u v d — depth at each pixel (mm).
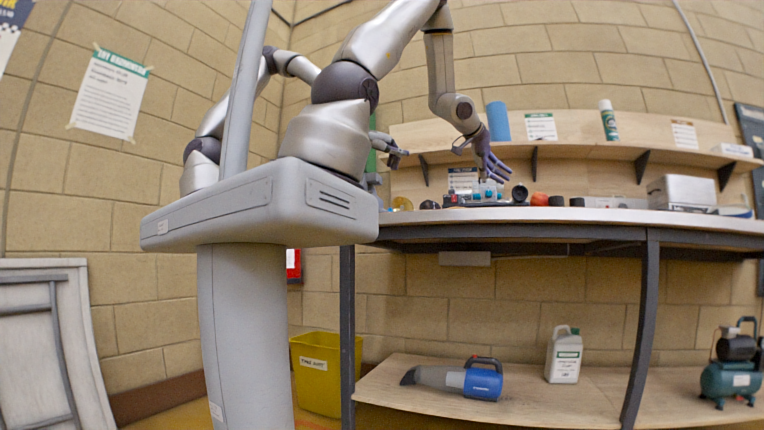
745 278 561
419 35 1266
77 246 744
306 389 1232
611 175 899
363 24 334
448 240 1202
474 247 1222
